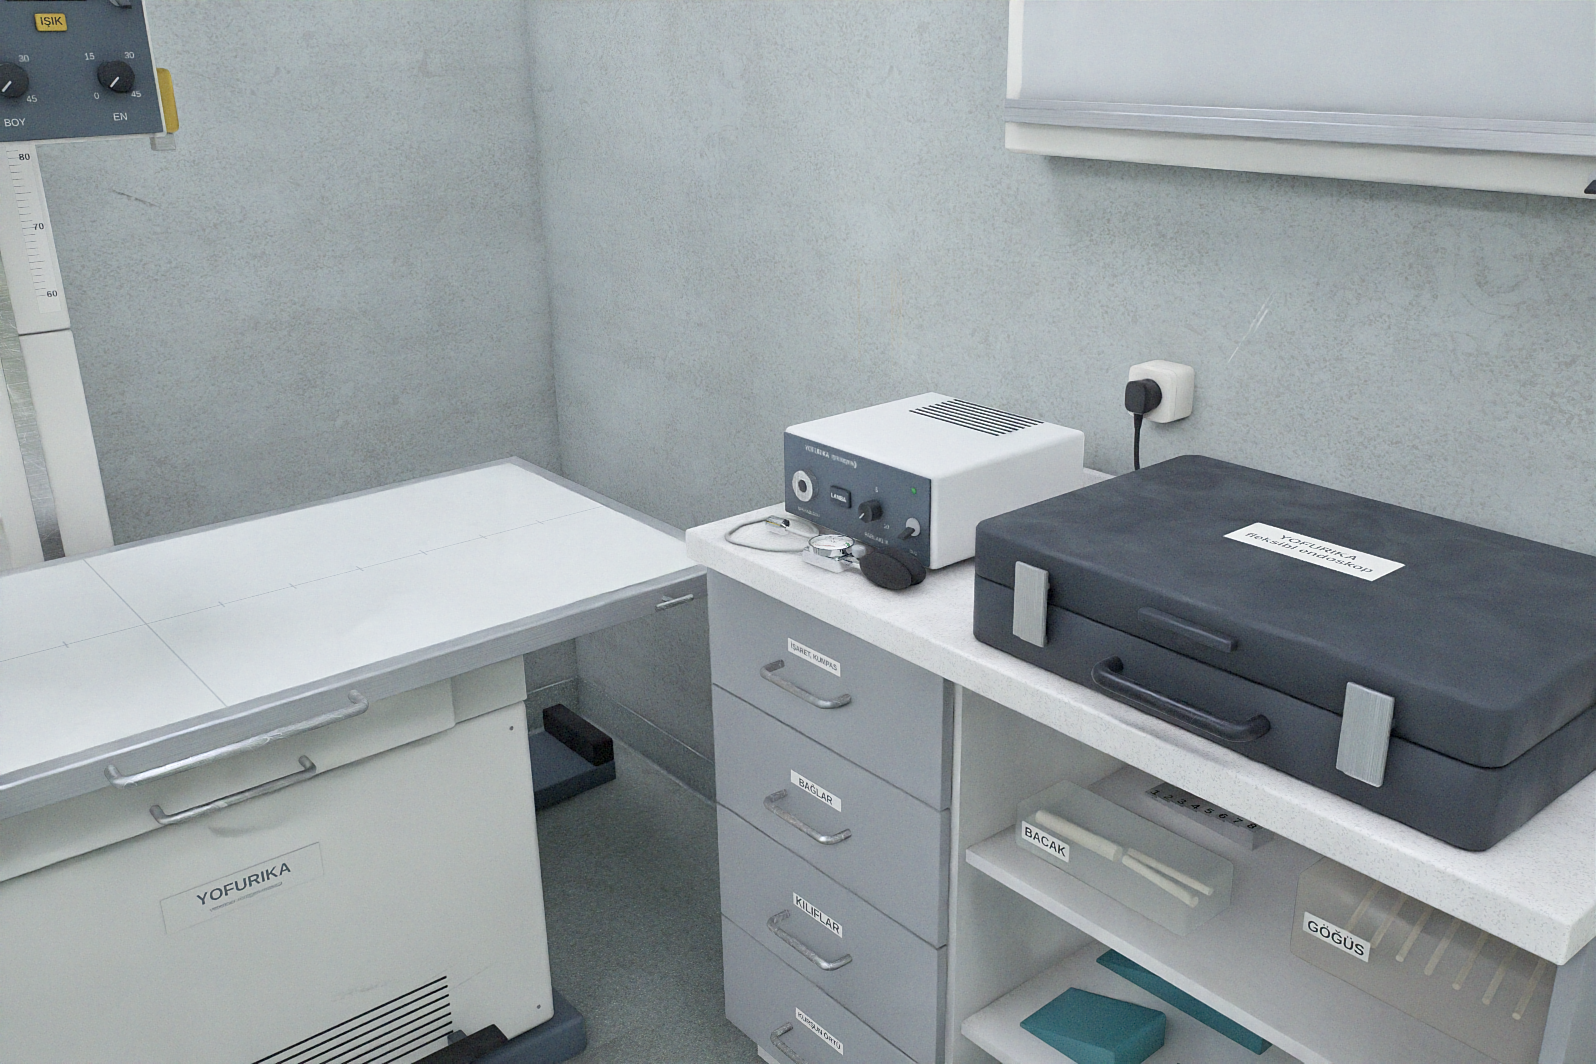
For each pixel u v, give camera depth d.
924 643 1.524
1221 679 1.261
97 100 1.604
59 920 1.660
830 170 2.185
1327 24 1.435
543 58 2.761
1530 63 1.295
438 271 2.797
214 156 2.476
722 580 1.863
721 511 2.645
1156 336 1.780
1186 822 1.693
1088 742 1.367
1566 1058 1.116
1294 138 1.472
